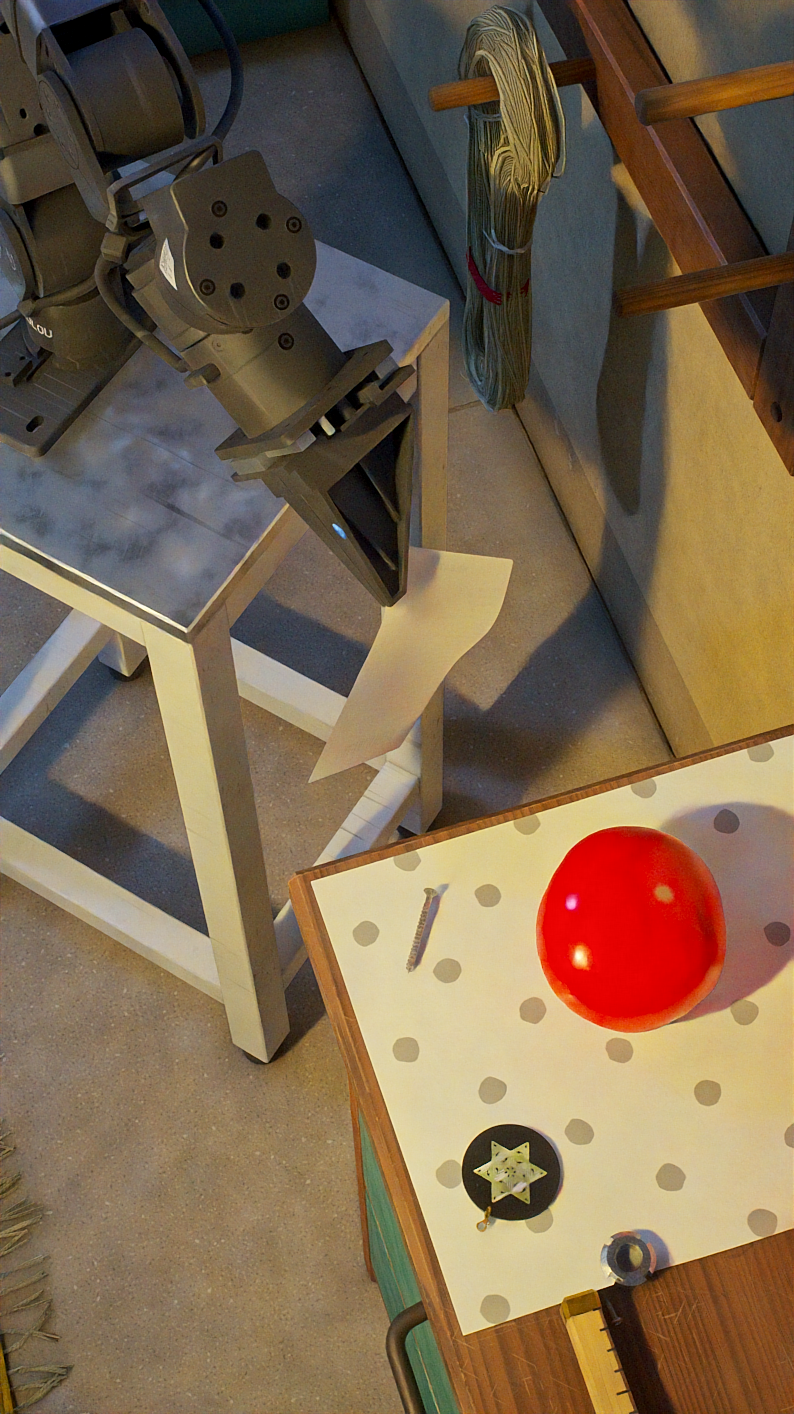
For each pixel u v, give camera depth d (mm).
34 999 1877
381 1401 1684
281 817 1967
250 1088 1827
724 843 1126
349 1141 1799
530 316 1737
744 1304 998
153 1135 1807
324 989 1094
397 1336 1112
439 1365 1282
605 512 1988
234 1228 1762
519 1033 1071
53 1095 1828
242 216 883
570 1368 985
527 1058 1064
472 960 1093
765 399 1392
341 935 1104
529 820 1137
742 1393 976
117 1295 1735
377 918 1108
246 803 1439
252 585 1266
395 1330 1114
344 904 1114
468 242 1702
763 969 1087
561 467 2101
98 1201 1777
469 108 1602
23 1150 1803
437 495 1496
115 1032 1858
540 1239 1015
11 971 1892
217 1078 1832
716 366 1576
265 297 890
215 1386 1694
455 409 2221
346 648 2064
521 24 1503
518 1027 1073
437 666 1096
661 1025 1040
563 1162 1035
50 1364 1704
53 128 967
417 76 2239
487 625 1074
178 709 1304
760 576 1611
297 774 1991
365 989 1088
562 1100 1052
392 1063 1066
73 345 1284
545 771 1985
